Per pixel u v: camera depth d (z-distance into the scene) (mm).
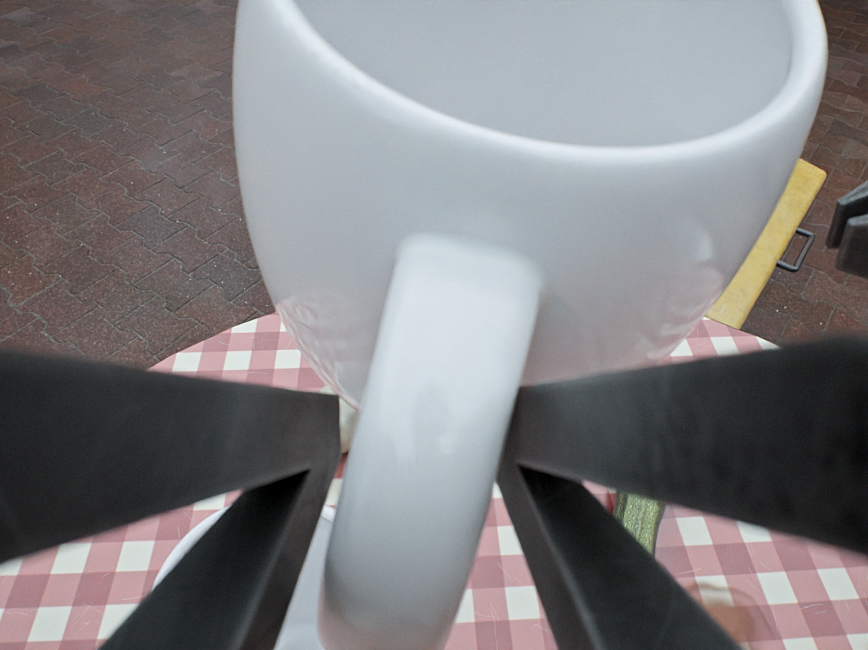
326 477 89
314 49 76
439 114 72
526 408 76
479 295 75
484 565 355
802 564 358
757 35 108
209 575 64
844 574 354
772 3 101
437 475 68
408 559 68
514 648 325
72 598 337
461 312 74
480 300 75
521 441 79
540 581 73
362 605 71
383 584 69
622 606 61
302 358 454
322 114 77
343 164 79
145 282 2030
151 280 2037
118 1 3602
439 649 76
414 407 69
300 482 78
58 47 3185
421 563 68
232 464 54
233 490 54
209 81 2955
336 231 86
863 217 107
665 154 73
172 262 2098
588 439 57
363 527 68
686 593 62
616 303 87
